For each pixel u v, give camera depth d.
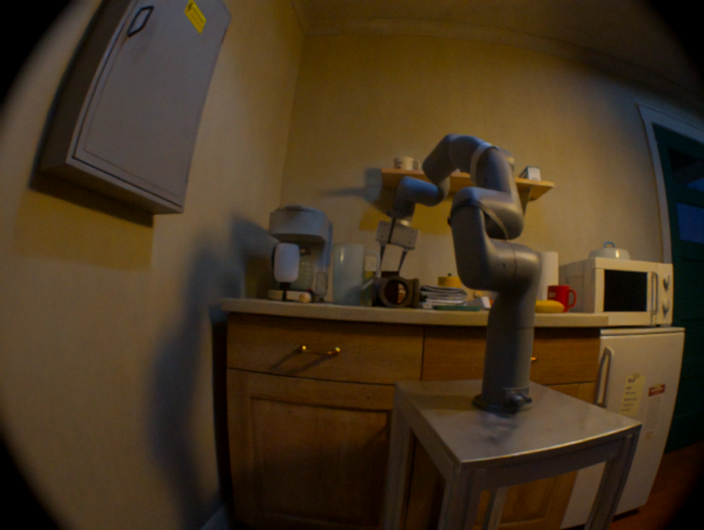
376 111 1.646
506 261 0.594
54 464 0.363
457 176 1.376
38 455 0.331
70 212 0.458
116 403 0.579
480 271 0.587
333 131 1.657
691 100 1.456
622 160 1.510
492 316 0.636
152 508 0.625
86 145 0.388
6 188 0.301
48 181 0.393
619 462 0.411
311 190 1.642
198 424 0.927
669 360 0.941
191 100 0.664
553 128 1.560
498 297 0.662
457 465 0.394
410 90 1.640
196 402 0.927
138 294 0.682
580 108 1.553
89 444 0.472
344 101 1.666
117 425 0.570
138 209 0.658
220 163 1.033
